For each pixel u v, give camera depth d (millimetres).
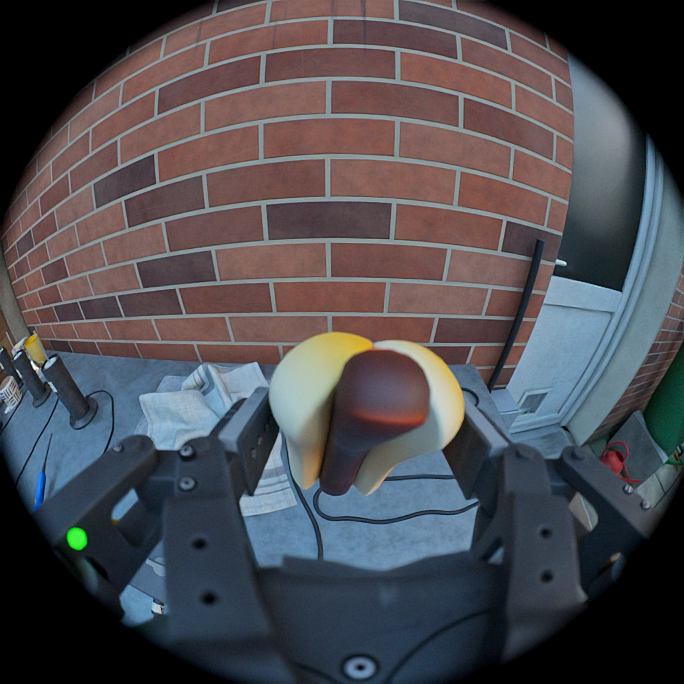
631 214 499
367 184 376
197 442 50
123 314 501
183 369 509
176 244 417
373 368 53
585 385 1043
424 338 553
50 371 253
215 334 542
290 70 248
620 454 779
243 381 481
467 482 65
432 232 422
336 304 505
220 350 568
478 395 462
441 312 516
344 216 408
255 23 170
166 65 188
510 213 388
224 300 494
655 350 613
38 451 221
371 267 462
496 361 597
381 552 238
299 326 533
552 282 702
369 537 257
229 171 350
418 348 77
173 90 231
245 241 427
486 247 432
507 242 423
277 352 571
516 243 422
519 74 211
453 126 306
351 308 510
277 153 340
